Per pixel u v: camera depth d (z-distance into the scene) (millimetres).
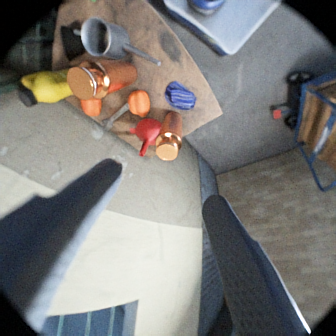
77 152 310
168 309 329
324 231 477
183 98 268
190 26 289
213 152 1459
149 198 536
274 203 1030
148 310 269
